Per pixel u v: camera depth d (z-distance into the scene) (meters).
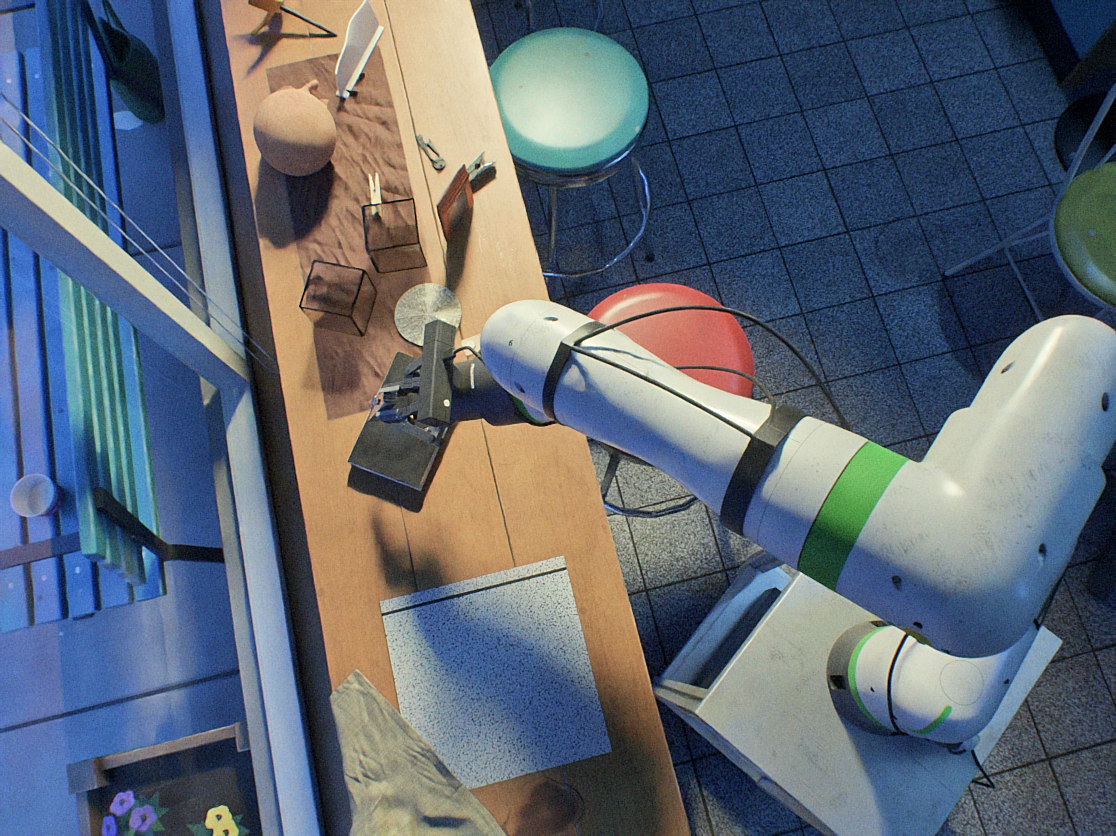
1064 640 2.011
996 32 2.494
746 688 1.154
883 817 1.107
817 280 2.278
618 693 1.107
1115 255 1.787
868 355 2.217
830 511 0.631
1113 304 1.777
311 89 1.271
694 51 2.487
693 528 2.097
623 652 1.121
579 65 1.697
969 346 2.223
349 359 1.239
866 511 0.620
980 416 0.639
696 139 2.404
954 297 2.260
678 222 2.331
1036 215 2.325
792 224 2.326
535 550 1.160
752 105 2.433
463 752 1.088
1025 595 0.585
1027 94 2.433
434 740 1.092
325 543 1.166
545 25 2.519
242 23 1.409
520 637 1.127
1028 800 1.914
